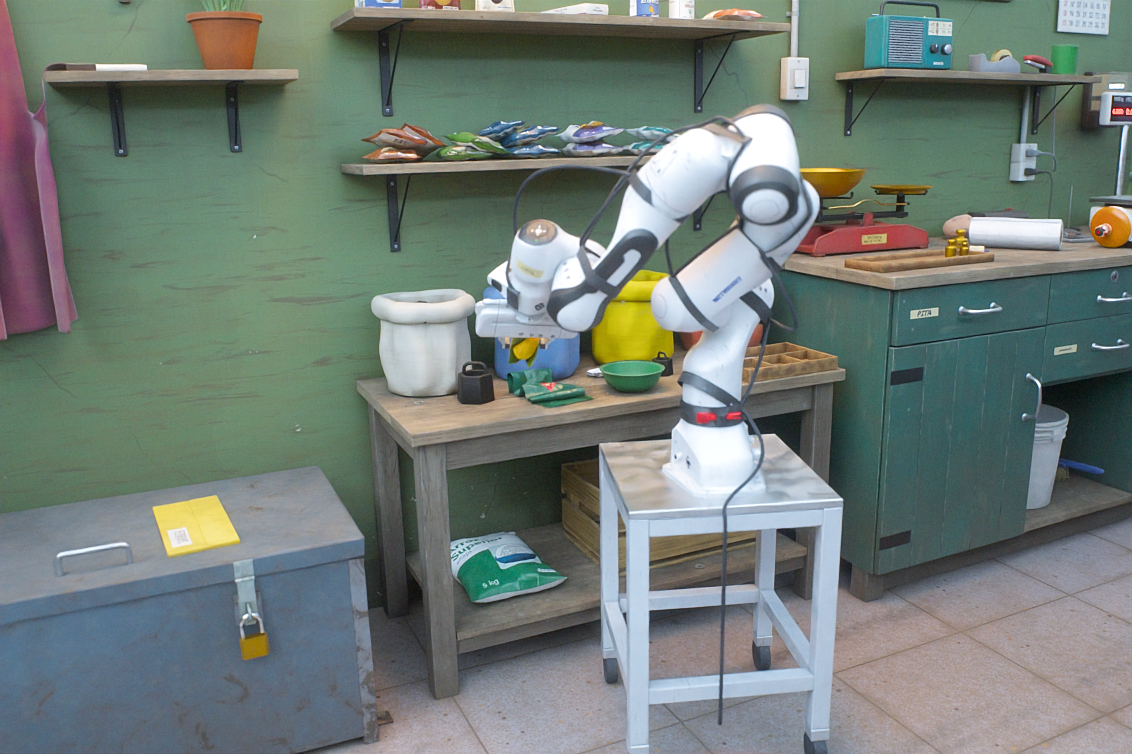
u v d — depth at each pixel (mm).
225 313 2156
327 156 2178
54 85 1849
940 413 2350
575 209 2471
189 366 2147
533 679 2126
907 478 2349
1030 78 2786
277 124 2117
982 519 2504
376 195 2245
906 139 2890
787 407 2310
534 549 2452
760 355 1776
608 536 2015
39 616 1579
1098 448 2909
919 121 2897
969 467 2438
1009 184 3117
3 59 1822
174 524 1854
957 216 2911
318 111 2149
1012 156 3087
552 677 2133
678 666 2166
